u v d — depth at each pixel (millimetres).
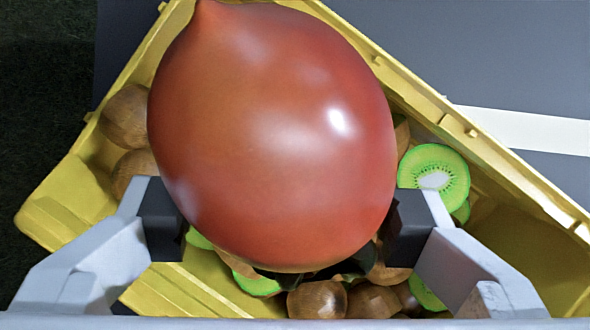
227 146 64
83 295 71
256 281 312
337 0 376
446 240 94
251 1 305
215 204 70
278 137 63
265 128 63
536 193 225
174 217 91
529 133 390
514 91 386
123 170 296
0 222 1192
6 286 1235
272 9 73
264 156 64
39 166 1174
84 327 59
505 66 383
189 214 77
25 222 220
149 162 301
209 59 64
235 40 64
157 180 100
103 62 383
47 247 216
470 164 289
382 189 79
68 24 1147
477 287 82
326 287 309
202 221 75
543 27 379
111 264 86
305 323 64
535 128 389
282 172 65
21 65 1160
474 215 383
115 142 304
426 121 232
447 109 214
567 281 247
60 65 1160
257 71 62
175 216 91
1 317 59
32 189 1201
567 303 237
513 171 223
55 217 228
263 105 62
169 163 71
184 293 249
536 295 82
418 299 337
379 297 323
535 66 383
